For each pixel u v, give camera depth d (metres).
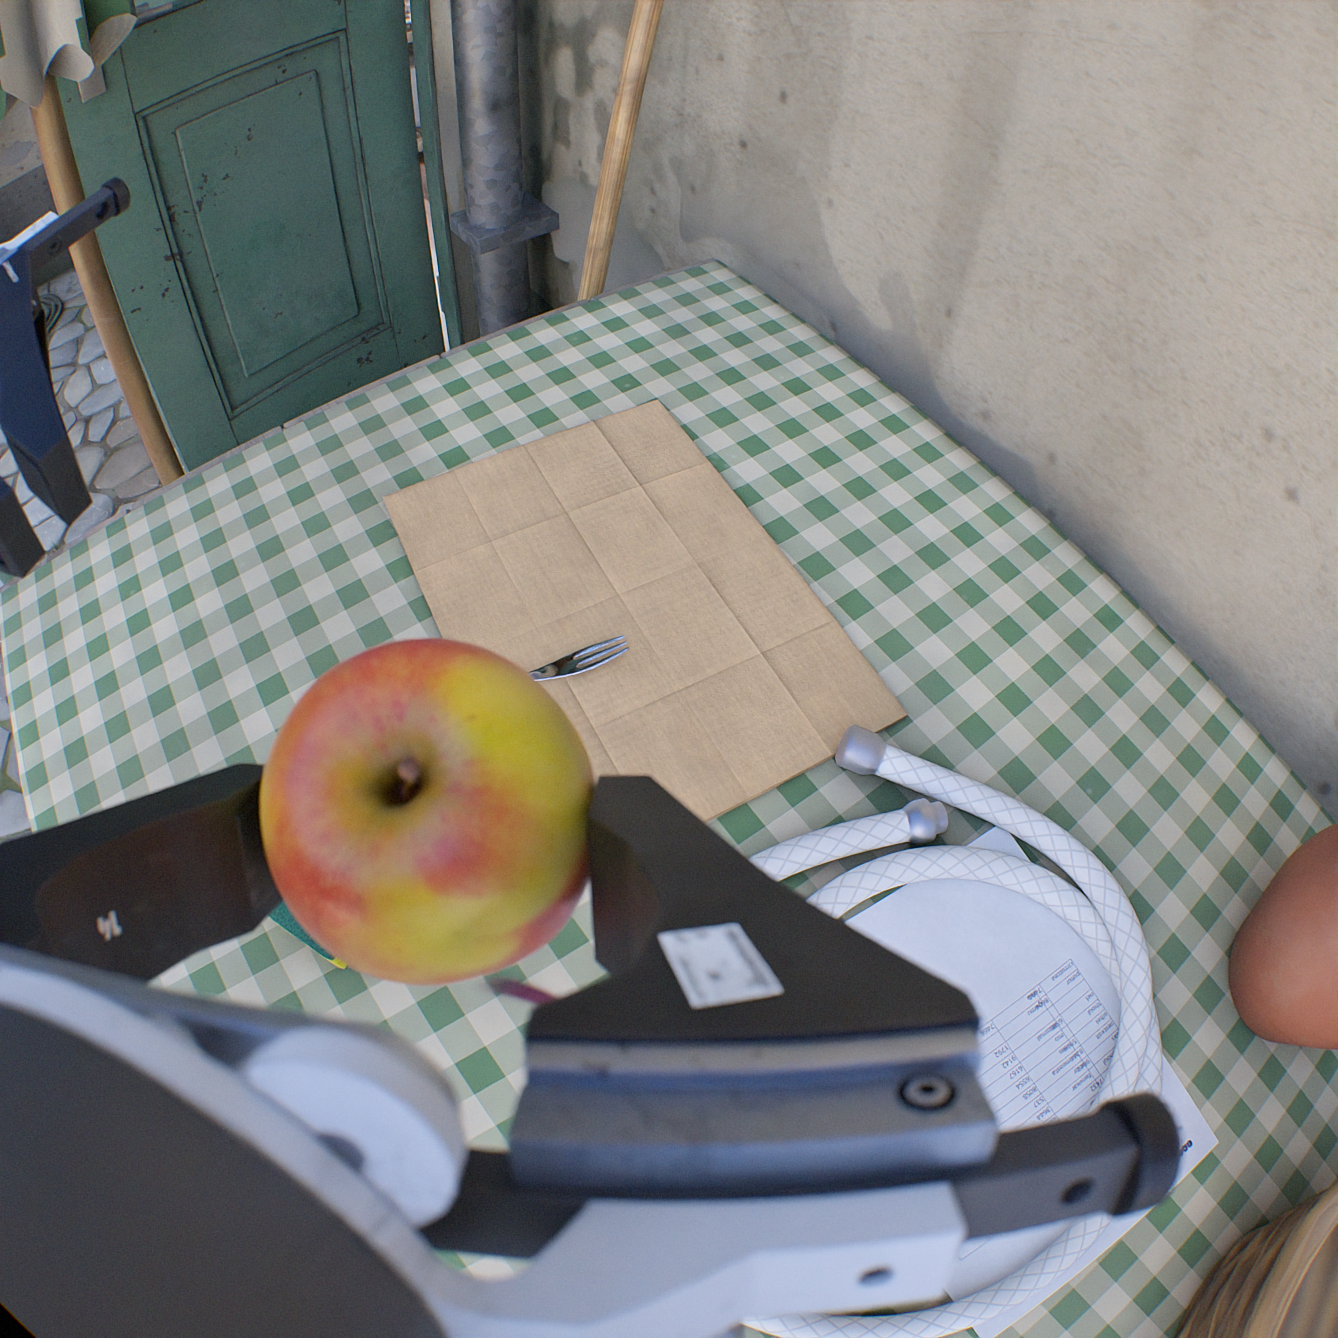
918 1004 0.074
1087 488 0.585
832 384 0.649
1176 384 0.474
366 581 0.518
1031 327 0.555
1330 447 0.392
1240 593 0.501
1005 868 0.412
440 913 0.119
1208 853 0.434
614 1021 0.073
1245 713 0.536
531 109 0.956
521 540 0.536
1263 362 0.408
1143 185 0.415
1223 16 0.296
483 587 0.514
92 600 0.498
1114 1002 0.384
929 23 0.465
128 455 1.637
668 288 0.718
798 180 0.668
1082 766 0.467
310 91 1.063
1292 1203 0.301
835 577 0.537
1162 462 0.514
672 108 0.744
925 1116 0.061
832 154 0.619
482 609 0.505
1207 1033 0.370
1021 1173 0.058
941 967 0.398
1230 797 0.456
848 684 0.487
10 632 0.477
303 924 0.125
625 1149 0.059
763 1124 0.061
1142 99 0.378
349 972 0.380
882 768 0.443
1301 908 0.318
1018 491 0.647
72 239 0.185
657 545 0.539
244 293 1.236
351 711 0.128
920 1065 0.067
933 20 0.461
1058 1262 0.289
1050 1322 0.282
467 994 0.380
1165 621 0.574
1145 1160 0.056
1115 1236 0.307
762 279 0.783
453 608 0.504
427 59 1.099
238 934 0.128
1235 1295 0.239
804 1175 0.059
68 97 0.745
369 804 0.126
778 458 0.596
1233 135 0.342
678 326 0.683
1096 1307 0.284
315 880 0.119
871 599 0.529
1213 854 0.434
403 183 1.330
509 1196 0.058
